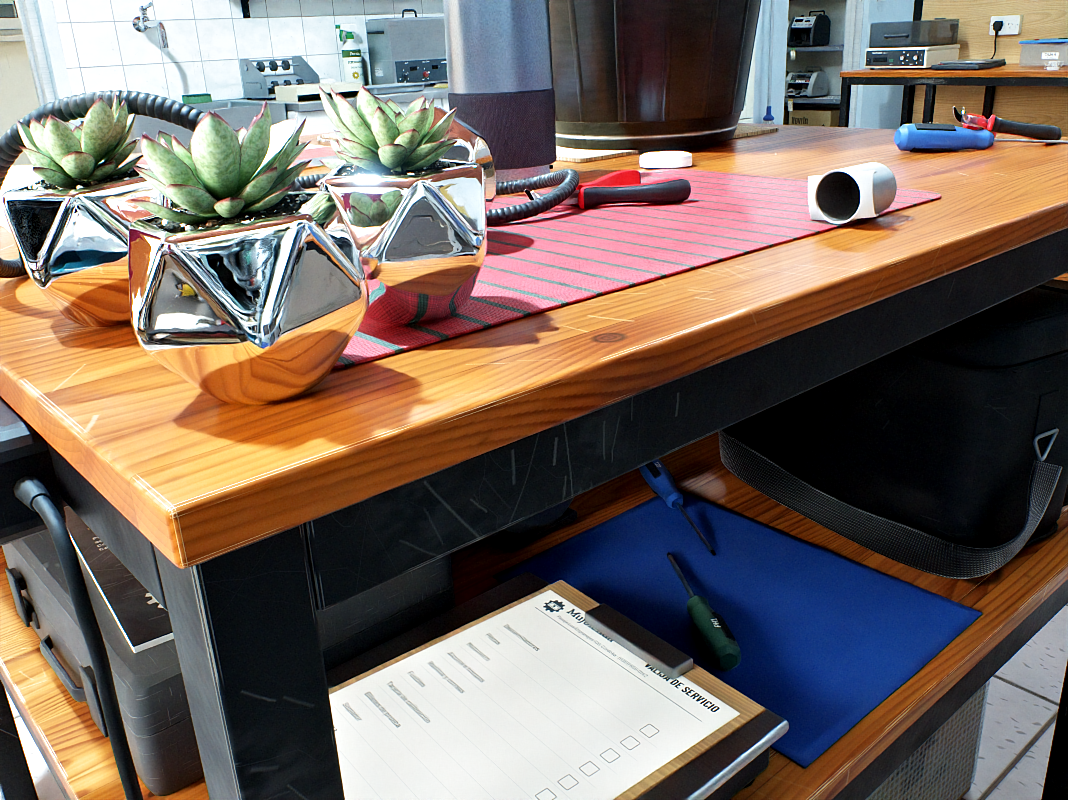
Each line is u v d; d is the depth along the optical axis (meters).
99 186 0.440
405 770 0.614
